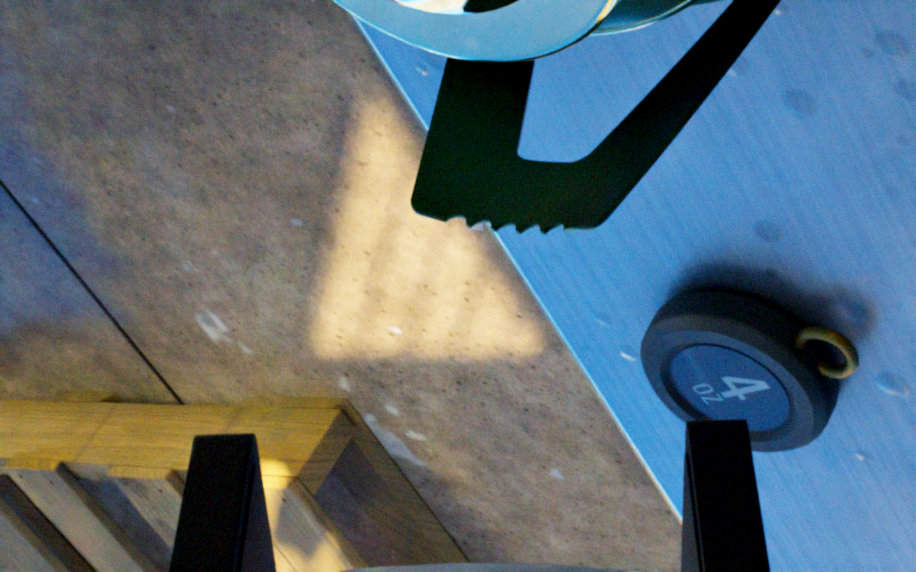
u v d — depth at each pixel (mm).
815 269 335
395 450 2347
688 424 131
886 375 348
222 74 1944
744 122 317
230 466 129
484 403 2170
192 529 125
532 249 370
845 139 309
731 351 348
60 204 2293
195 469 129
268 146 1999
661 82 261
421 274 2039
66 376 2632
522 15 237
